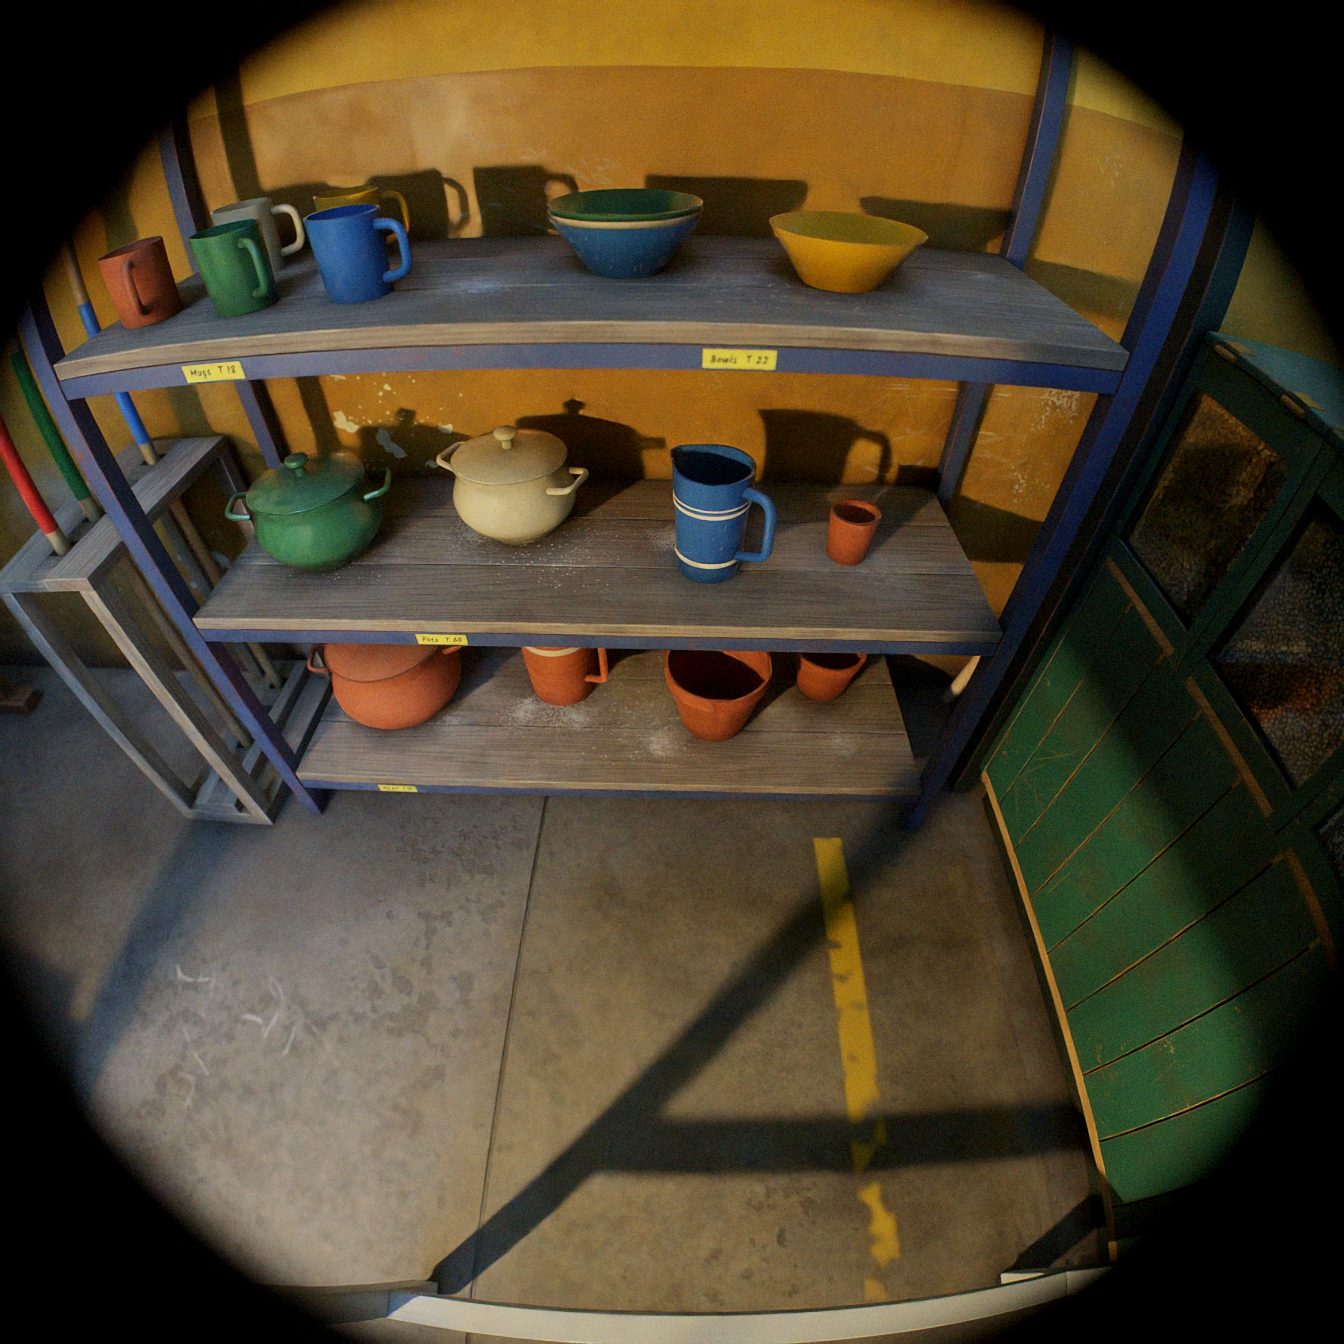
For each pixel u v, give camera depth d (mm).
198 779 1240
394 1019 979
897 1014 994
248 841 1188
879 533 1008
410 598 890
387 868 1161
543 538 990
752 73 702
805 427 1046
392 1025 972
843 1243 778
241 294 620
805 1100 910
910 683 1487
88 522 858
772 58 689
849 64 688
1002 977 1030
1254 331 873
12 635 1424
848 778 1142
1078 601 899
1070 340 589
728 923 1101
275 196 792
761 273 704
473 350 600
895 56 677
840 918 1106
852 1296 731
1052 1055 940
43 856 1133
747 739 1200
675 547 918
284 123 724
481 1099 904
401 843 1197
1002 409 1009
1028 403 998
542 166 782
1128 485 774
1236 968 573
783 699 1270
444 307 618
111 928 1047
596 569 938
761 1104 907
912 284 695
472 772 1144
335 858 1171
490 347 598
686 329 585
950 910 1115
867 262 612
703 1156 859
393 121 736
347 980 1018
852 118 733
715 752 1179
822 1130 881
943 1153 853
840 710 1251
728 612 875
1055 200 782
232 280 607
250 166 759
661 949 1069
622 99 726
